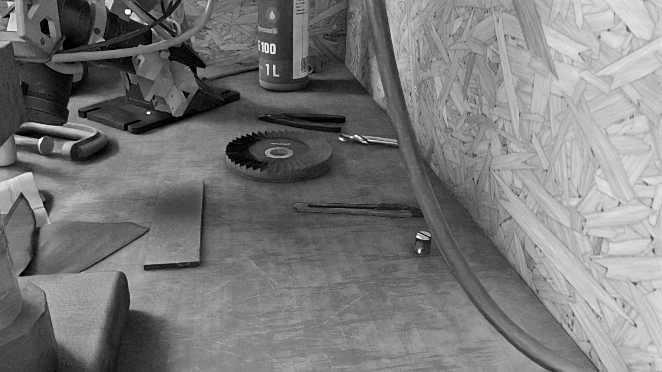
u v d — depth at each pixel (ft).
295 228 1.751
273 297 1.433
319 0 3.521
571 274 1.328
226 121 2.627
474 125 1.814
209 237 1.687
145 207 1.845
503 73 1.610
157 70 1.895
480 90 1.760
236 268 1.544
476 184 1.819
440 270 1.565
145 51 1.799
